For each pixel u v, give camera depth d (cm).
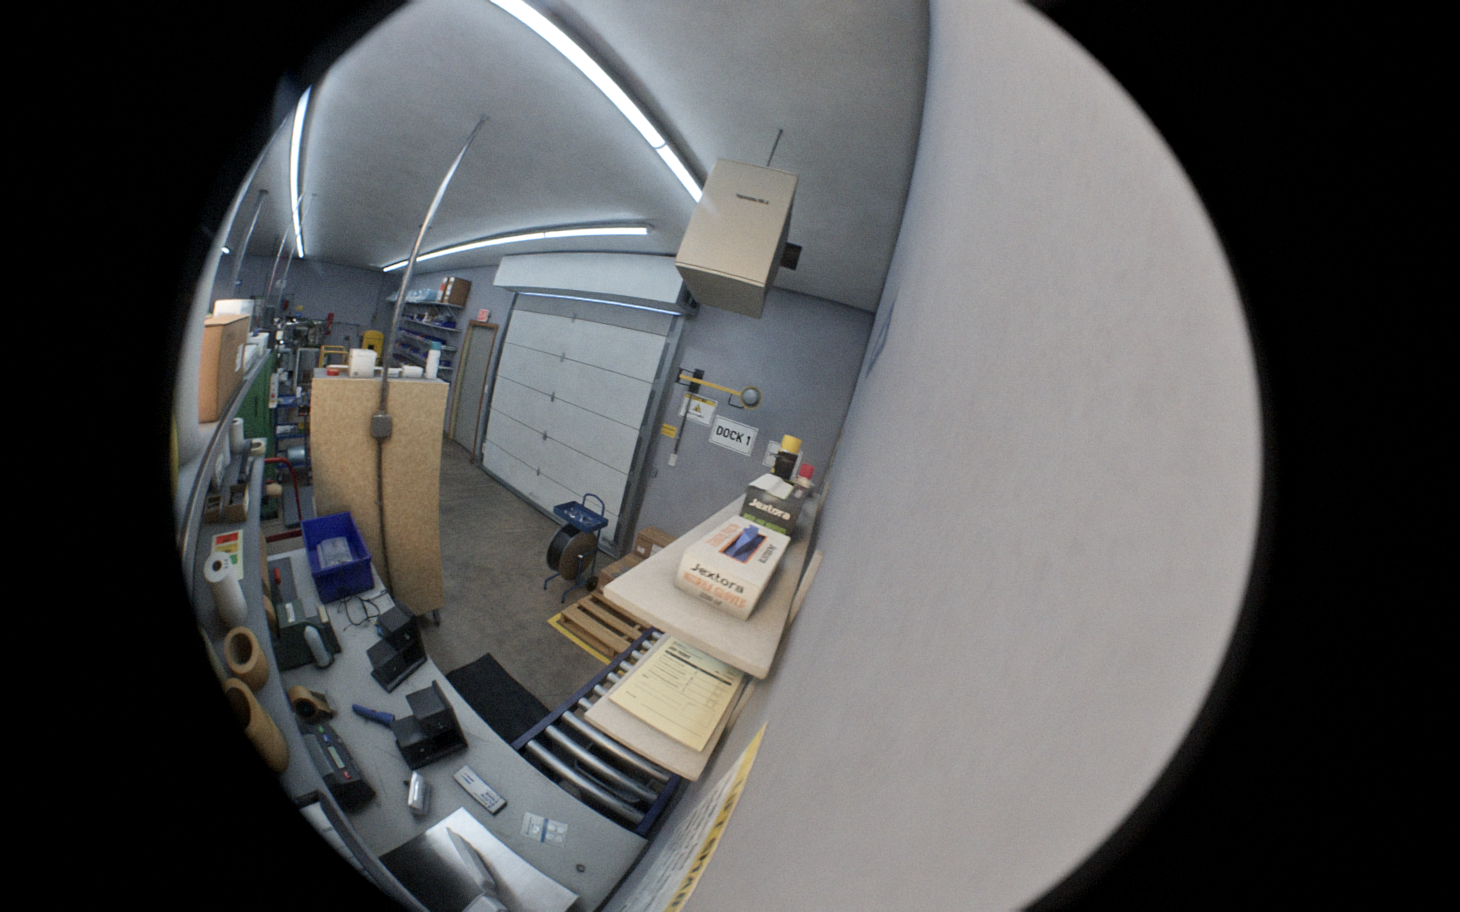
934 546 11.4
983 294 12.1
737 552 54.5
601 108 84.8
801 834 6.8
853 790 6.6
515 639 192.1
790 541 83.6
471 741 57.6
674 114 88.0
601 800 59.5
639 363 322.8
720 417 305.1
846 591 24.3
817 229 157.3
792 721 18.9
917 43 25.8
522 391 385.4
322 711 25.6
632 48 50.1
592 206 190.0
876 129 68.9
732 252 93.2
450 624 172.3
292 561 57.5
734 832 12.5
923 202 42.2
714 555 50.3
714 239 92.9
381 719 41.1
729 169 87.9
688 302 280.4
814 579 50.7
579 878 29.7
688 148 111.7
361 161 68.2
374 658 53.5
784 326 279.3
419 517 141.2
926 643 8.4
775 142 87.9
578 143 112.1
